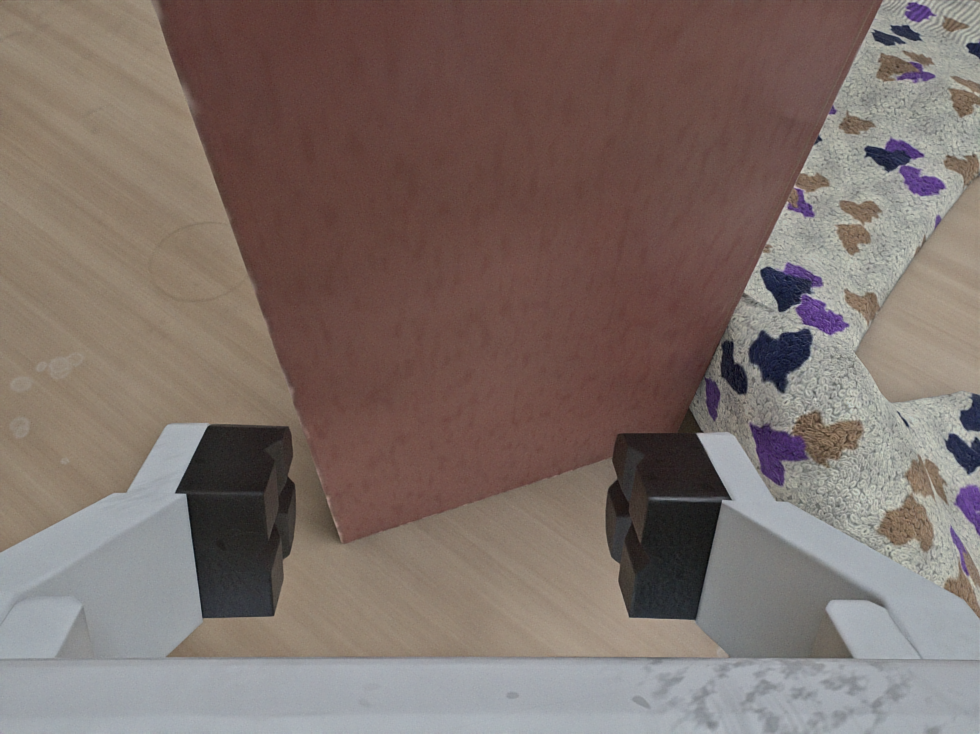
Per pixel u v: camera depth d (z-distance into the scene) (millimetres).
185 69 97
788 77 138
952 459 242
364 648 219
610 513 109
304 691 54
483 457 218
